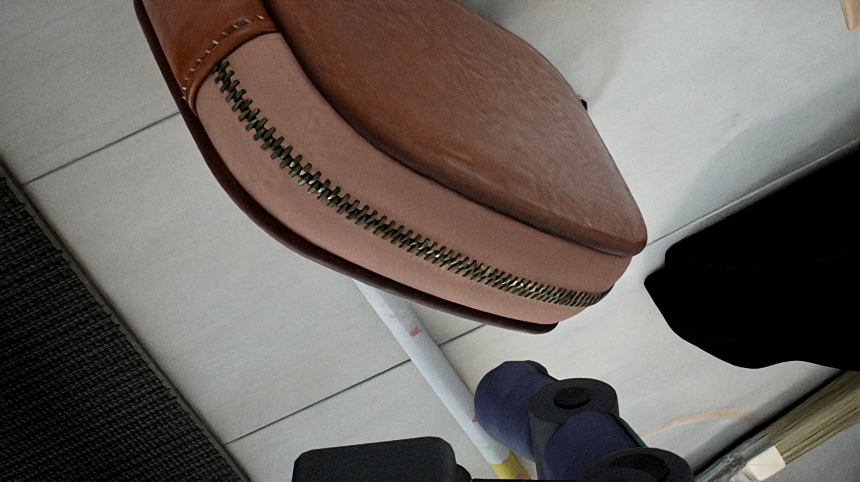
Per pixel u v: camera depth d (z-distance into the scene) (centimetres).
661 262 47.2
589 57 39.6
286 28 27.4
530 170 30.4
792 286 47.6
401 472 13.0
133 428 42.0
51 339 38.2
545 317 31.9
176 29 28.3
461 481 17.8
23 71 32.6
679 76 41.6
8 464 41.0
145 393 41.2
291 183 27.0
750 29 41.5
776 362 48.6
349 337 43.5
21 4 31.4
